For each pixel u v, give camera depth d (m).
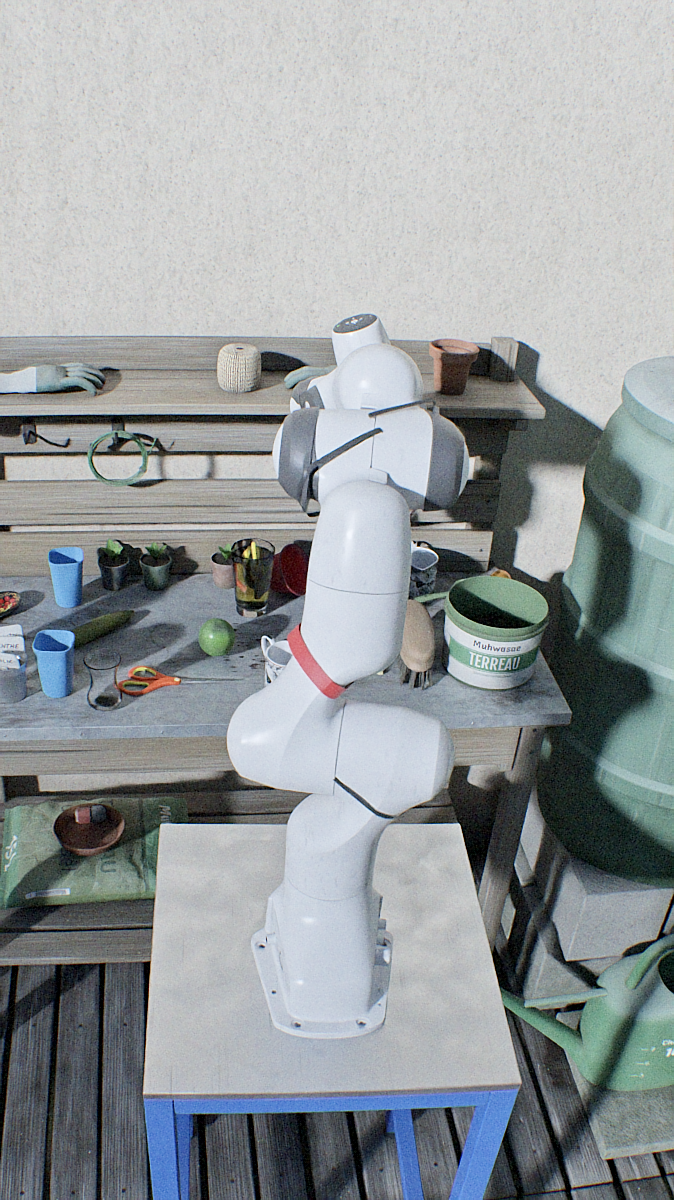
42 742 1.763
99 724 1.715
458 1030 1.301
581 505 2.256
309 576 1.159
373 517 1.109
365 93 1.753
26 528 2.116
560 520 2.270
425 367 2.002
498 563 2.308
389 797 1.189
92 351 1.901
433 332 2.008
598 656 1.918
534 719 1.820
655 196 1.911
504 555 2.299
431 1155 2.013
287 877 1.316
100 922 2.131
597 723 1.979
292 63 1.711
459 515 2.133
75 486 1.991
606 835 2.075
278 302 1.938
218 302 1.923
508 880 2.080
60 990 2.292
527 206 1.896
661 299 2.025
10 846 2.232
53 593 2.036
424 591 2.071
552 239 1.935
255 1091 1.210
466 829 2.732
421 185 1.853
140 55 1.672
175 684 1.815
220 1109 1.226
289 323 1.963
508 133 1.819
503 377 2.003
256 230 1.861
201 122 1.746
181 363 1.936
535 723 1.825
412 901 1.482
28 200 1.776
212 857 1.529
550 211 1.905
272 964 1.361
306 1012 1.287
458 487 1.189
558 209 1.905
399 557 1.130
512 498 2.226
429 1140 2.042
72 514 2.021
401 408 1.197
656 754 1.917
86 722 1.717
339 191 1.841
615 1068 2.065
